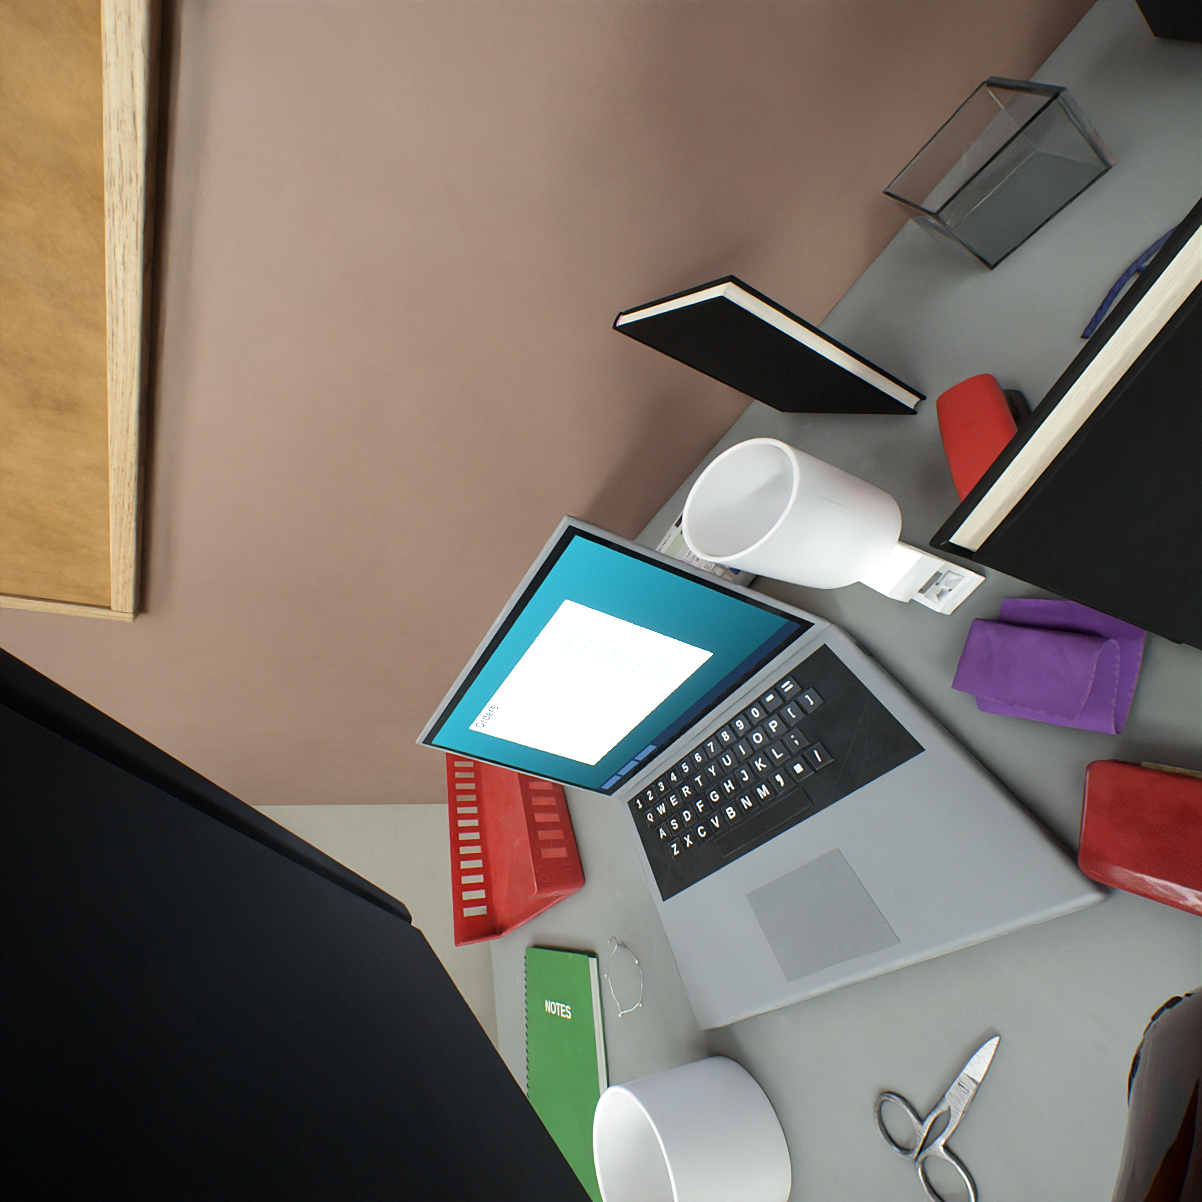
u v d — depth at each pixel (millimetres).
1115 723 262
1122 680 265
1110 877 234
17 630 643
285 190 377
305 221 393
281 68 332
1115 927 251
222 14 312
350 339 461
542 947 638
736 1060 393
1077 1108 246
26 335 404
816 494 280
